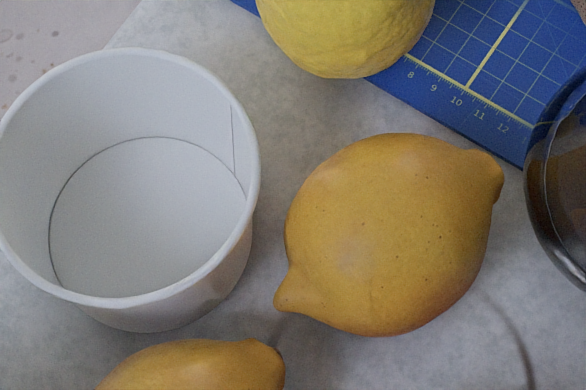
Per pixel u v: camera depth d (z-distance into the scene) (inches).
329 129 19.72
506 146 19.32
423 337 18.51
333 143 19.63
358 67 17.96
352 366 18.43
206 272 16.47
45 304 19.01
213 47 20.31
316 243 16.78
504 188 19.22
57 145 18.72
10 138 17.54
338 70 18.01
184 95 18.29
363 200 16.62
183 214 19.16
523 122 19.44
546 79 19.66
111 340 18.76
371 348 18.50
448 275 16.79
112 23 60.86
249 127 17.11
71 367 18.66
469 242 16.95
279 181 19.47
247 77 20.10
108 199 19.31
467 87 19.69
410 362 18.40
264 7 17.81
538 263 18.79
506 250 18.89
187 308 17.88
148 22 20.53
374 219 16.51
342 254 16.58
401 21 17.39
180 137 19.54
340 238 16.60
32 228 18.51
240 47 20.29
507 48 19.88
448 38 20.00
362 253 16.50
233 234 16.60
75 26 60.92
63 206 19.31
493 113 19.52
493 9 20.13
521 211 19.08
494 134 19.40
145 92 18.50
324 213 16.80
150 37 20.44
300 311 17.36
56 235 19.16
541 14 20.05
